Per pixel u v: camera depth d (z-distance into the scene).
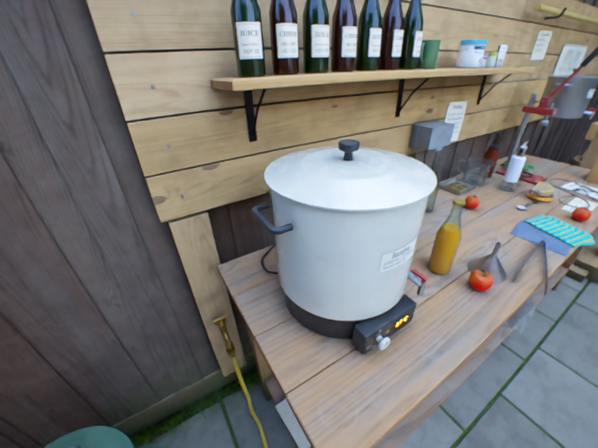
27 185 0.603
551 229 0.987
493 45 1.231
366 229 0.444
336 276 0.505
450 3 0.977
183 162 0.723
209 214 0.894
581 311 1.641
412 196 0.443
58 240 0.686
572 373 1.312
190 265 0.874
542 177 1.404
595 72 2.165
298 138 0.885
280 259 0.600
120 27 0.533
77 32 0.539
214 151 0.755
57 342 0.797
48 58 0.529
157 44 0.579
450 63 1.122
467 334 0.626
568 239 0.925
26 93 0.533
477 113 1.411
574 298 1.740
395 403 0.504
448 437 1.112
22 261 0.656
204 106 0.689
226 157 0.782
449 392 1.081
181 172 0.731
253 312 0.710
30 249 0.655
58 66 0.542
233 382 1.361
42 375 0.809
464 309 0.691
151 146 0.663
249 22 0.547
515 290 0.739
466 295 0.732
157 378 1.084
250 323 0.679
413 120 1.153
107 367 0.926
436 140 1.135
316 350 0.609
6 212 0.598
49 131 0.580
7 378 0.755
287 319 0.690
